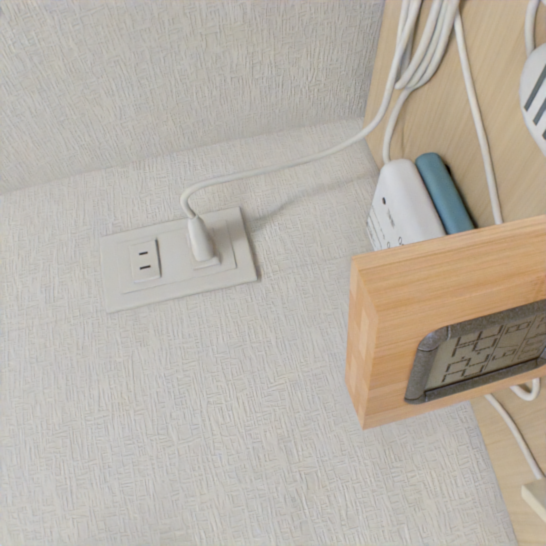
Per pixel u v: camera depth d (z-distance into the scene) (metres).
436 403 0.198
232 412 0.335
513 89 0.201
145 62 0.336
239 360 0.351
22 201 0.410
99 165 0.419
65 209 0.406
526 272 0.145
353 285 0.160
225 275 0.373
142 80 0.350
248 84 0.381
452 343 0.163
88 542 0.295
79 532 0.298
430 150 0.301
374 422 0.196
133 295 0.366
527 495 0.136
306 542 0.298
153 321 0.363
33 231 0.397
